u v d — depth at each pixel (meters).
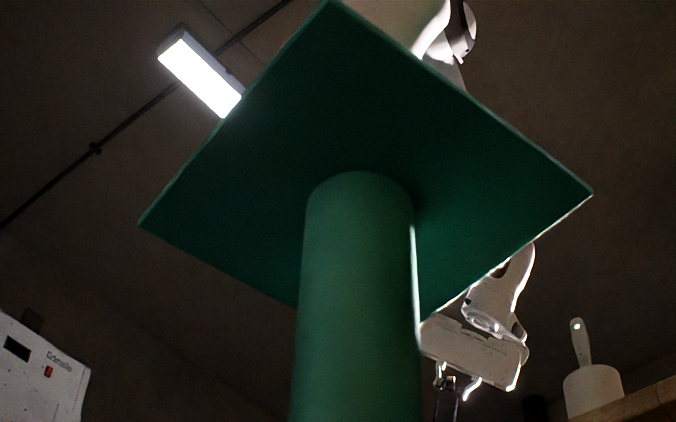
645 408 0.968
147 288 3.520
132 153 2.984
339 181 0.758
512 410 4.097
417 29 0.969
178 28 2.570
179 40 2.543
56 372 2.504
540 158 0.746
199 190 0.790
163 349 3.769
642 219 3.122
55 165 3.038
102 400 3.310
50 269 3.410
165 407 3.598
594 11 2.496
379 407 0.573
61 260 3.418
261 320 3.640
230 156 0.758
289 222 0.815
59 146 2.971
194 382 3.837
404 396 0.593
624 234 3.184
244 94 0.713
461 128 0.725
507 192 0.777
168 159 2.999
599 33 2.551
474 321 1.431
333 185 0.758
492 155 0.746
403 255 0.706
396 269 0.684
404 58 0.677
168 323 3.687
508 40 2.591
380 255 0.686
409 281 0.692
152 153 2.981
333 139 0.740
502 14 2.525
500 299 1.391
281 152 0.753
